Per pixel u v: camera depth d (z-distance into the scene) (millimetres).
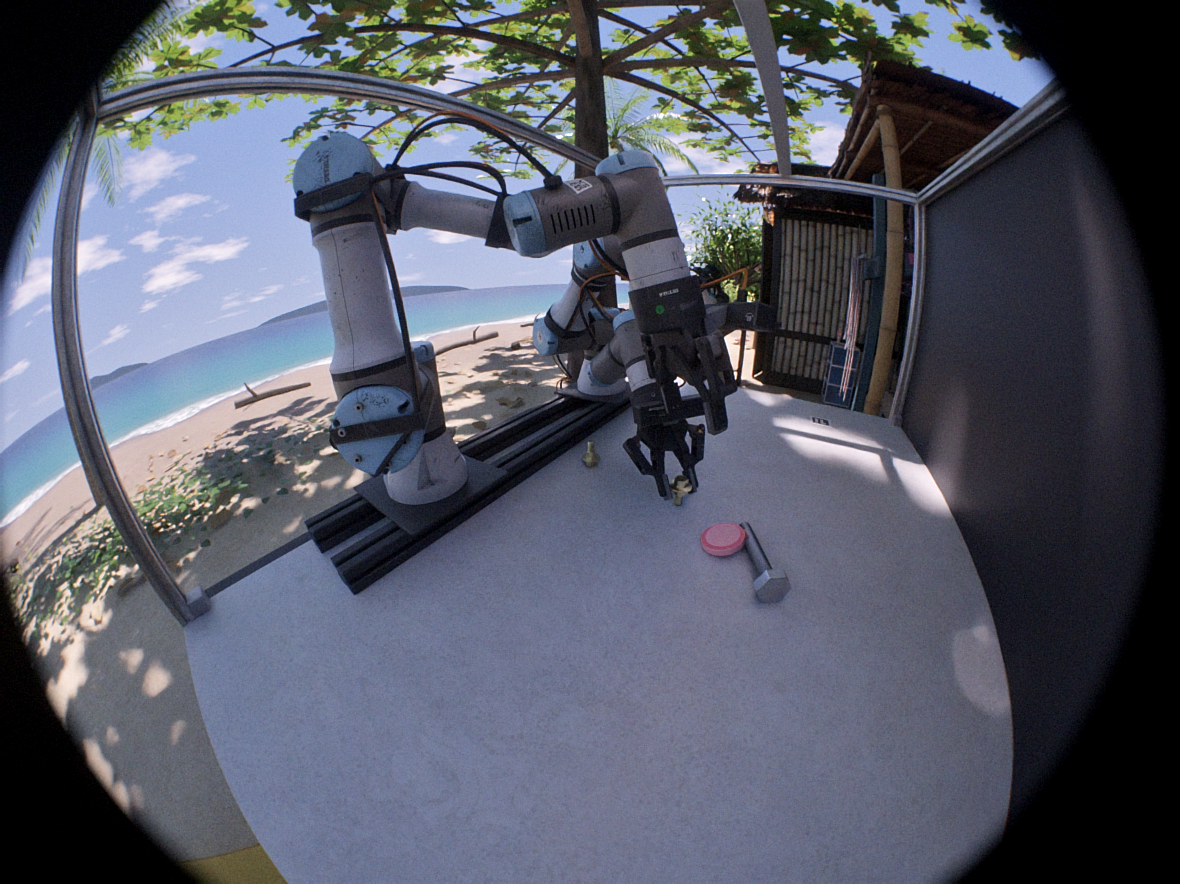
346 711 206
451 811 144
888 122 763
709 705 230
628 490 554
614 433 757
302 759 147
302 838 77
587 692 253
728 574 375
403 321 254
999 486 262
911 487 484
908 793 83
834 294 2972
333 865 66
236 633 242
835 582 333
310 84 217
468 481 499
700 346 296
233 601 282
